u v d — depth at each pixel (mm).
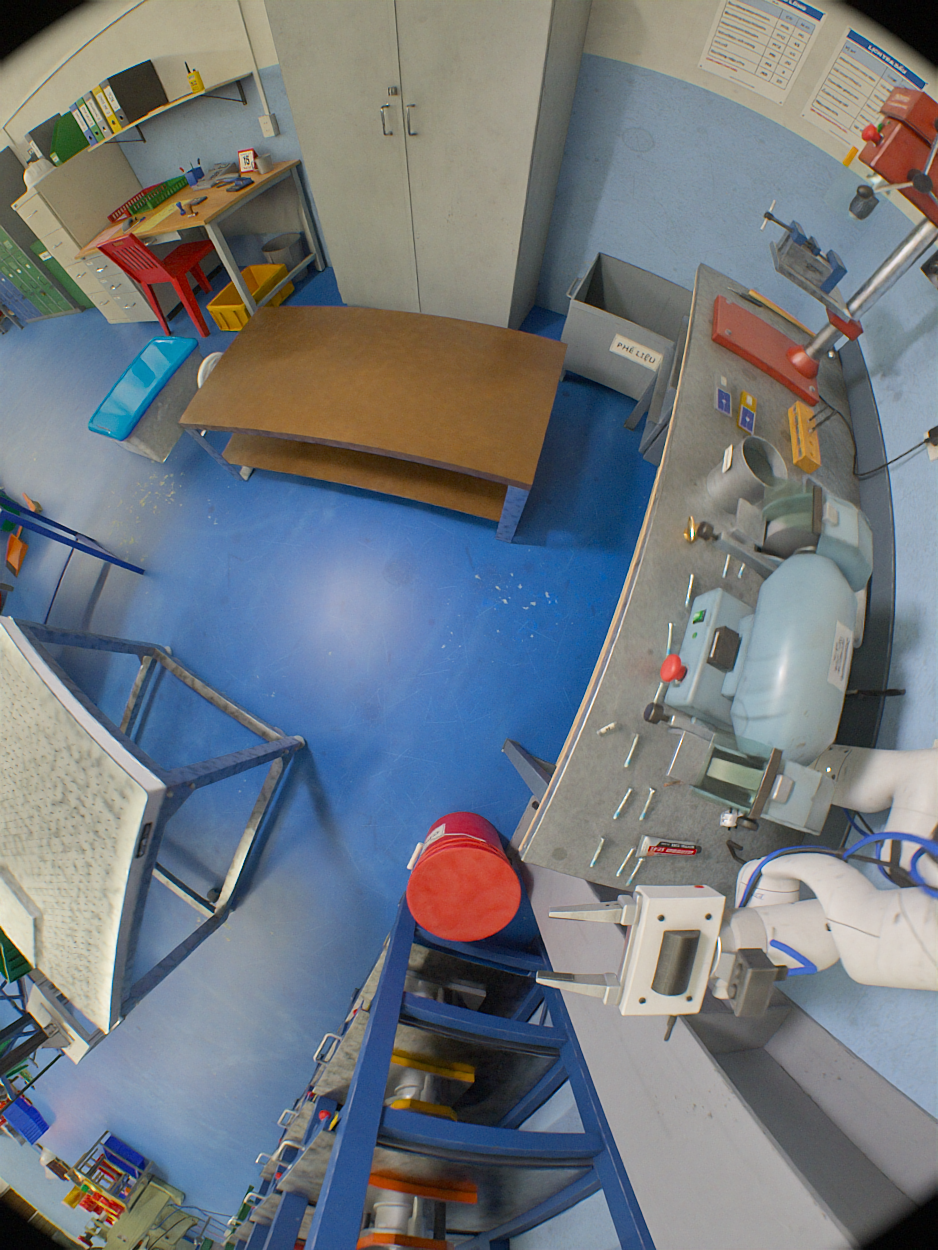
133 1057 926
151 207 850
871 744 422
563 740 1288
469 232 954
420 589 1352
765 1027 287
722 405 586
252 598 1339
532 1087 597
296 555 1364
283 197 1087
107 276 1078
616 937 508
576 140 656
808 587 326
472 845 937
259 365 999
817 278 366
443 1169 268
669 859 484
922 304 304
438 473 1242
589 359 1295
